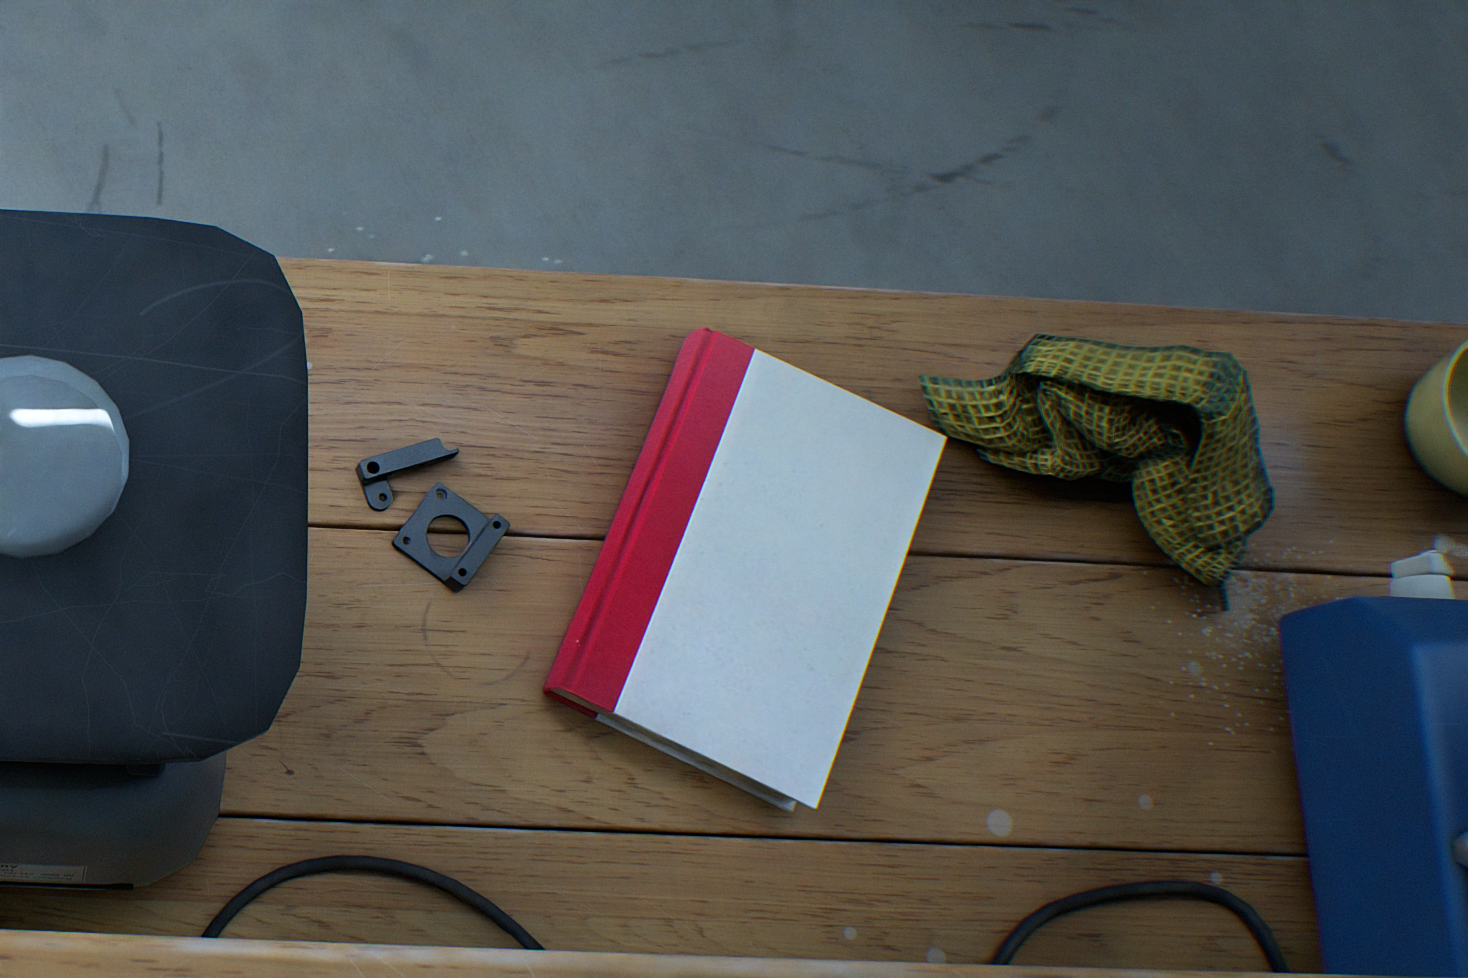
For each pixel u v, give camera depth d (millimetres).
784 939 764
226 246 408
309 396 825
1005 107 1870
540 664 794
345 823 773
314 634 794
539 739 785
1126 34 1901
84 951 252
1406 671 712
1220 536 781
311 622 796
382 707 786
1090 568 815
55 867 664
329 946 255
